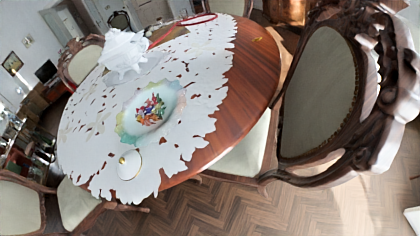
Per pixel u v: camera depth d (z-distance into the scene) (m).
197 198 0.934
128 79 0.586
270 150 0.606
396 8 0.094
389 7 0.102
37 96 2.297
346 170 0.135
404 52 0.074
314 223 0.643
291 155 0.344
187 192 0.974
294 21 1.978
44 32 1.852
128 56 0.501
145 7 3.951
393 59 0.096
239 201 0.867
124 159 0.295
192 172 0.291
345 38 0.200
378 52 0.117
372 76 0.143
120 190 0.283
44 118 2.539
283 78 1.482
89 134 0.431
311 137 0.264
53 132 1.938
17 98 1.989
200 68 0.510
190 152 0.317
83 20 3.417
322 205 0.696
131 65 0.558
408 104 0.070
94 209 0.551
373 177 0.653
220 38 0.642
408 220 0.334
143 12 4.042
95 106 0.537
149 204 0.950
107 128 0.427
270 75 0.418
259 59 0.479
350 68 0.184
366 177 0.678
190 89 0.449
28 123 2.017
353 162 0.117
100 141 0.396
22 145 1.838
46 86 2.300
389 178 0.586
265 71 0.433
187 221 0.838
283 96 0.590
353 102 0.164
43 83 2.343
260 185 0.522
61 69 0.781
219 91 0.416
